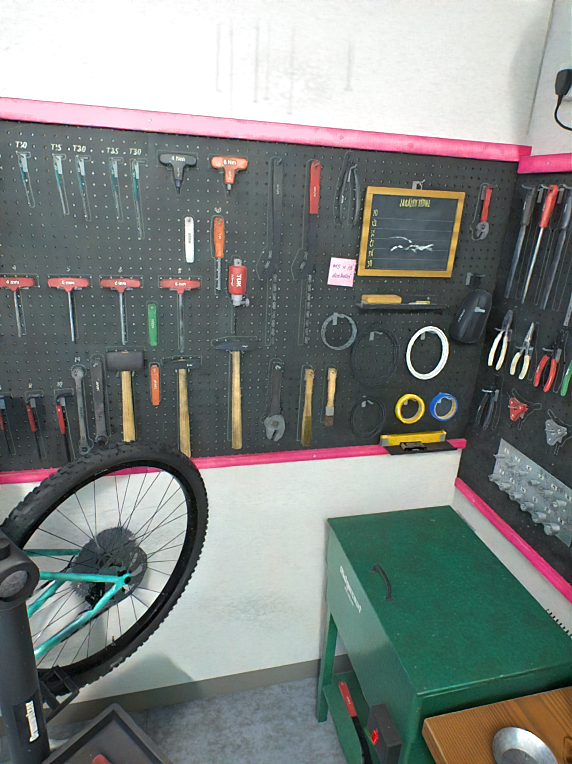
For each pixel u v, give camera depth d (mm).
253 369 1455
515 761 929
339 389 1548
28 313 1254
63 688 1243
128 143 1175
